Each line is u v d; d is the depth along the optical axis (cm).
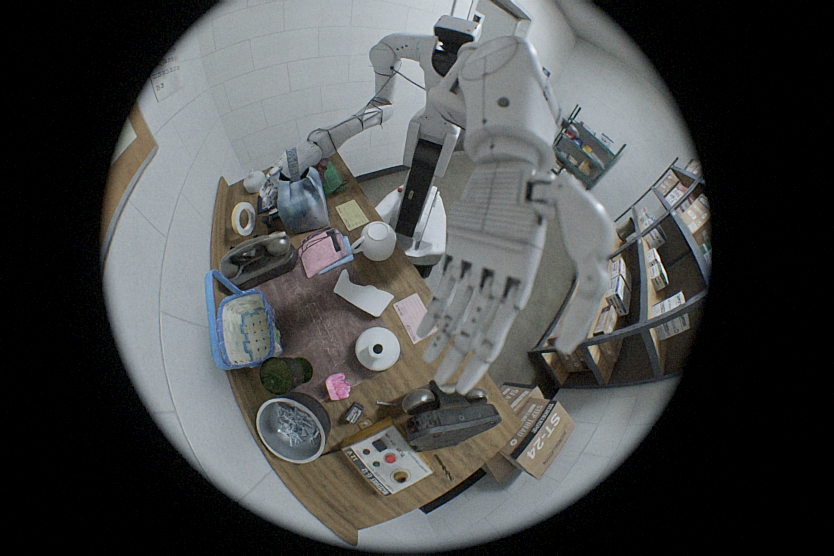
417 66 105.6
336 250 54.7
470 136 12.3
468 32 26.5
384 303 47.6
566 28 80.7
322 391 35.4
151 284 14.4
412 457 25.4
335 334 44.2
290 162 39.6
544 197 9.1
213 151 54.2
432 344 13.9
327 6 43.3
